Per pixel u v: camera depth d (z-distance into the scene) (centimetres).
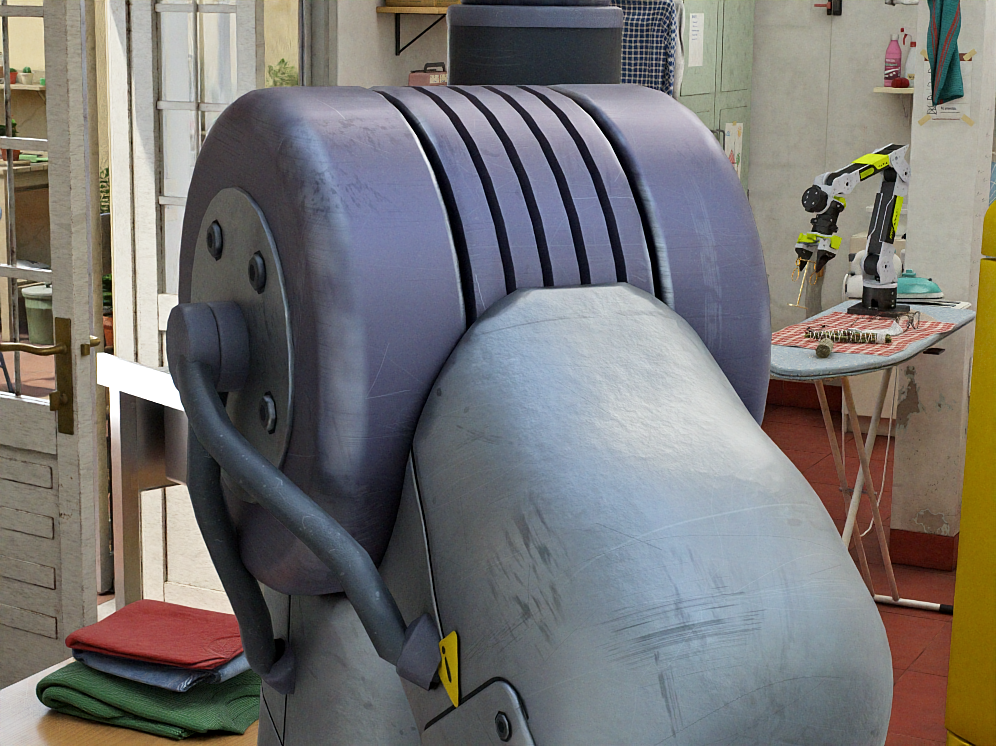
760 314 32.1
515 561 26.8
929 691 483.7
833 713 26.1
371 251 29.3
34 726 251.7
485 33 54.9
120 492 448.3
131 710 250.2
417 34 645.3
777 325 819.7
